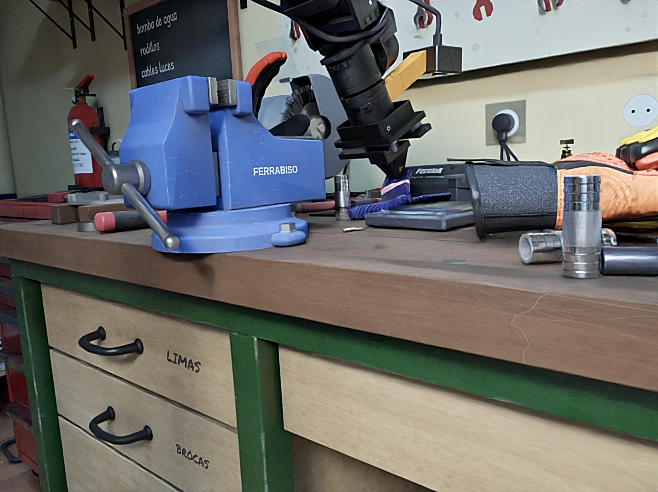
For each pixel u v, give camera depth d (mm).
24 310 884
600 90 877
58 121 2199
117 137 1909
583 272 298
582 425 334
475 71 1011
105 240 600
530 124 958
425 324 335
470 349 317
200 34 1512
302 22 583
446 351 362
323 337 437
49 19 2120
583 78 891
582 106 898
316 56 1205
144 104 478
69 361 850
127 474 771
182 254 502
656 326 251
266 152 520
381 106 632
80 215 774
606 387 298
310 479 629
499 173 431
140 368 700
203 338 594
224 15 1435
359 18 579
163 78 1660
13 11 2330
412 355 381
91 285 705
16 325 1351
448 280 321
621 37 811
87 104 1907
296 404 508
